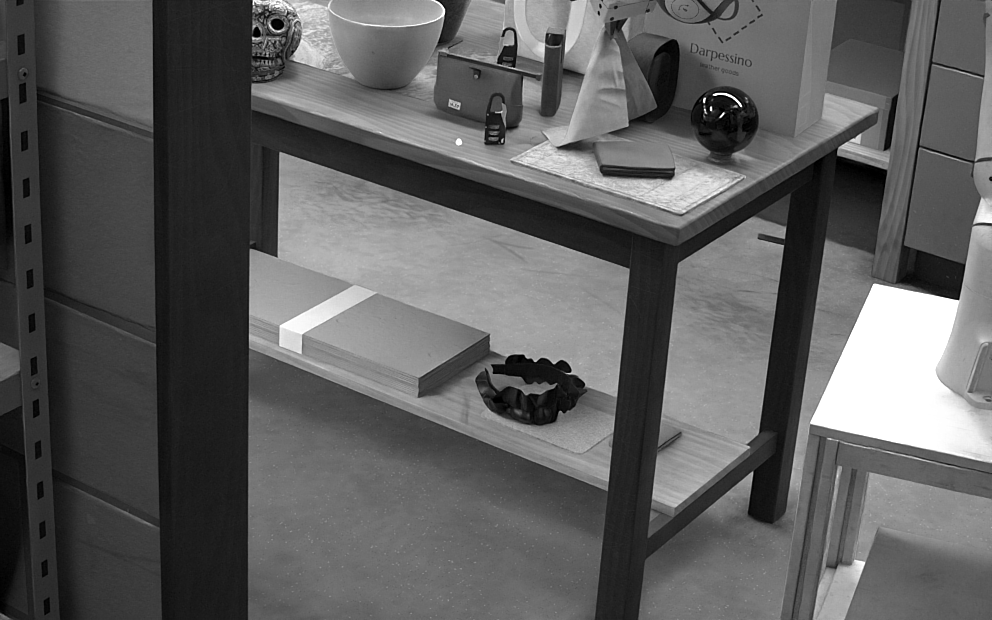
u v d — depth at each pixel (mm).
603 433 3394
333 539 3423
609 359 4074
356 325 3608
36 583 2207
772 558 3456
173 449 2115
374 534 3445
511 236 4577
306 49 3326
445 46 3381
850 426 2615
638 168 2904
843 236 4701
